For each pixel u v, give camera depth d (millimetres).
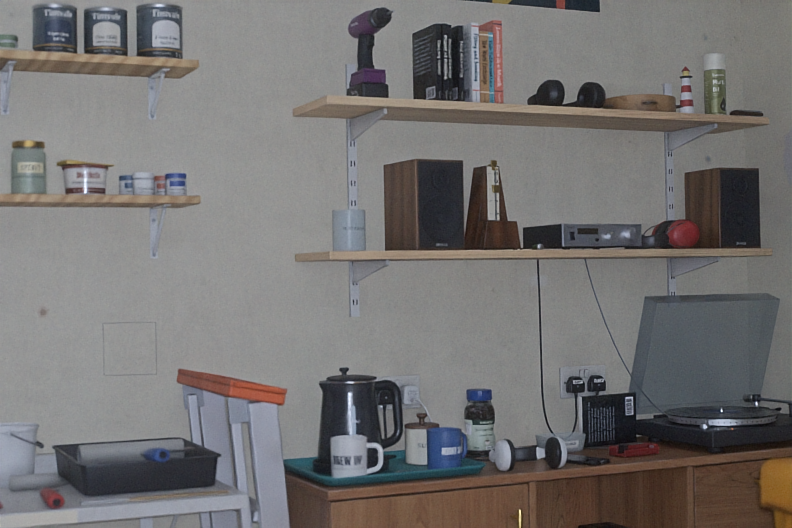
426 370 3261
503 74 3374
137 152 2963
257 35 3091
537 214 3407
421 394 3253
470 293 3318
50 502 2395
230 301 3049
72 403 2888
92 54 2755
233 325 3051
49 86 2882
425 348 3261
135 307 2953
